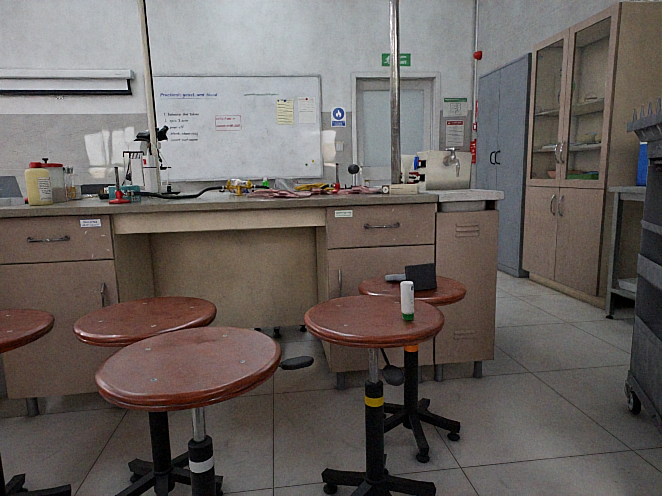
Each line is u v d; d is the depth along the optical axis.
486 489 1.346
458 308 1.941
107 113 5.088
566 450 1.522
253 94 5.230
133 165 2.382
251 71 5.205
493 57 5.017
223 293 2.317
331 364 1.911
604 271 2.952
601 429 1.638
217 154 5.290
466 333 1.965
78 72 4.903
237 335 1.048
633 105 2.792
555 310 3.003
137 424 1.751
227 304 2.329
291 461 1.498
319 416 1.769
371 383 1.206
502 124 4.062
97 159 5.153
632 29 2.713
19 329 1.136
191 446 0.953
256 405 1.867
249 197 2.013
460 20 5.407
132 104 5.105
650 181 1.617
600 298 3.032
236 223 1.800
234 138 5.285
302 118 5.343
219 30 5.093
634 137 2.827
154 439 1.289
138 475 1.423
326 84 5.332
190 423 1.746
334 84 5.344
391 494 1.334
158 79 5.081
